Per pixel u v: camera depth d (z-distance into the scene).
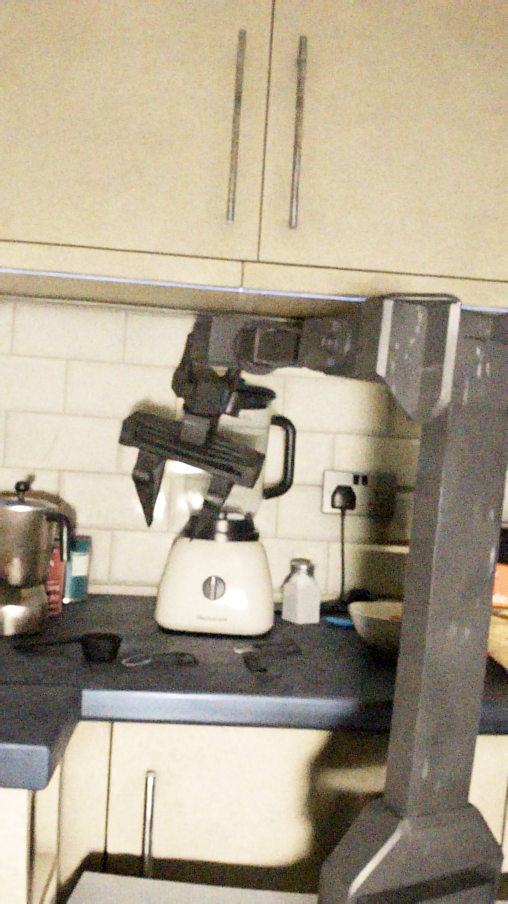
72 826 0.754
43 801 0.733
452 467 0.343
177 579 1.025
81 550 1.253
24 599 0.956
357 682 0.819
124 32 1.067
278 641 1.012
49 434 1.349
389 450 1.397
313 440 1.387
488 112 1.105
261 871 0.767
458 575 0.349
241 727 0.756
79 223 1.053
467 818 0.359
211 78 1.074
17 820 0.576
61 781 0.774
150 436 0.705
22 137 1.050
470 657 0.357
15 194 1.047
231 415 0.794
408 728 0.352
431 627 0.345
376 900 0.355
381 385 1.402
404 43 1.099
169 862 0.760
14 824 0.576
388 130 1.092
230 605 1.012
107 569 1.352
